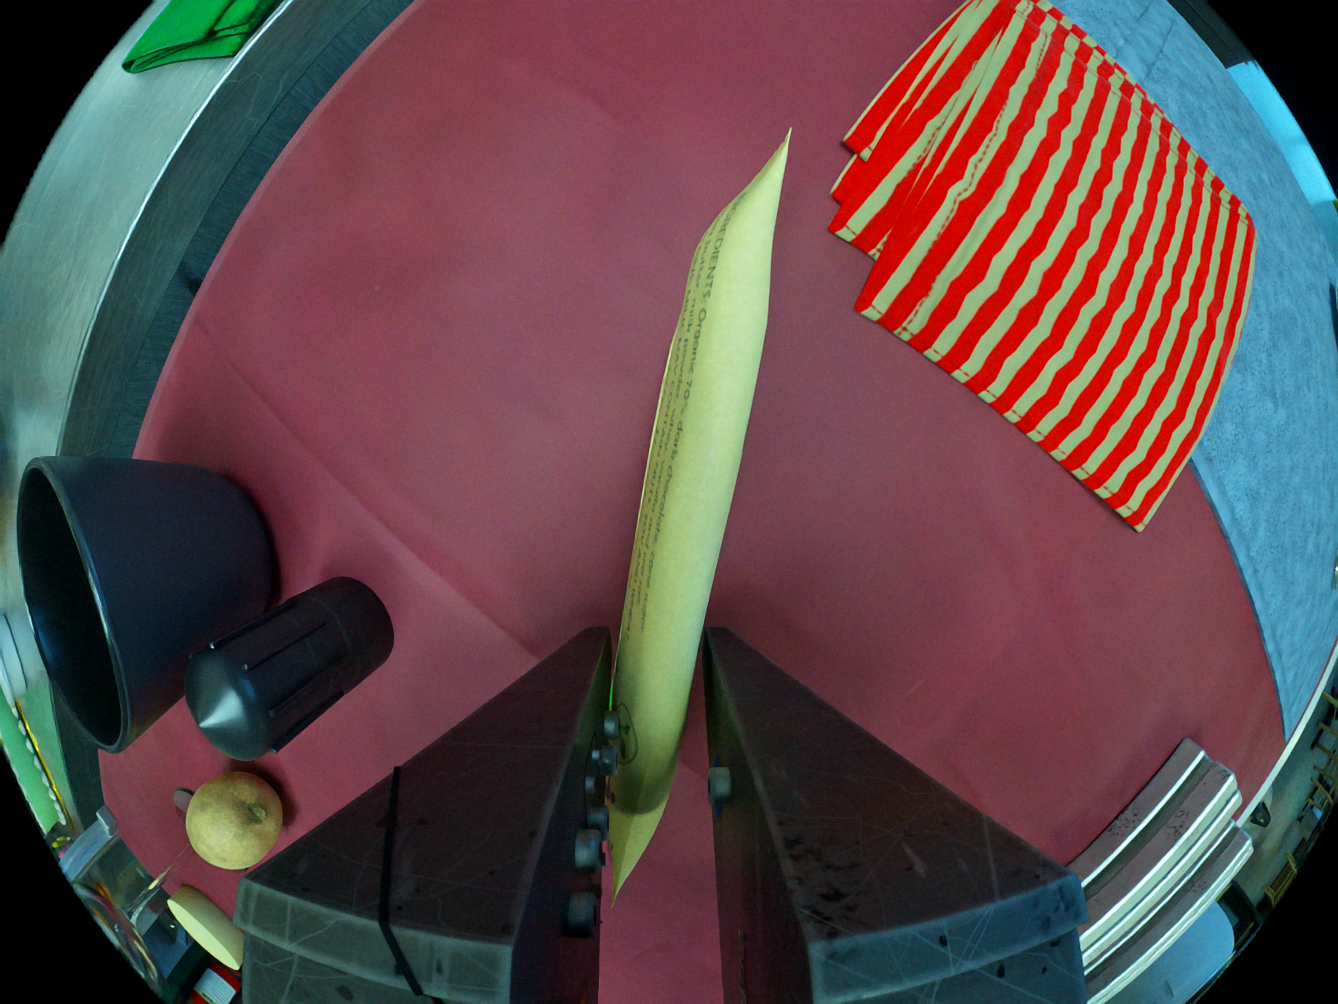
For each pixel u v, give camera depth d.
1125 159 0.115
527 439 0.148
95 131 0.113
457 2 0.126
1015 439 0.143
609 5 0.126
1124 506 0.136
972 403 0.142
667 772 0.100
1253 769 0.163
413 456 0.149
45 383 0.137
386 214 0.139
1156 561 0.148
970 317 0.133
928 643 0.154
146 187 0.123
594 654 0.098
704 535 0.089
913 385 0.142
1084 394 0.132
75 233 0.125
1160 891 0.128
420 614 0.157
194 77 0.115
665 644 0.093
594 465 0.148
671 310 0.141
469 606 0.156
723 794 0.071
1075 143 0.116
